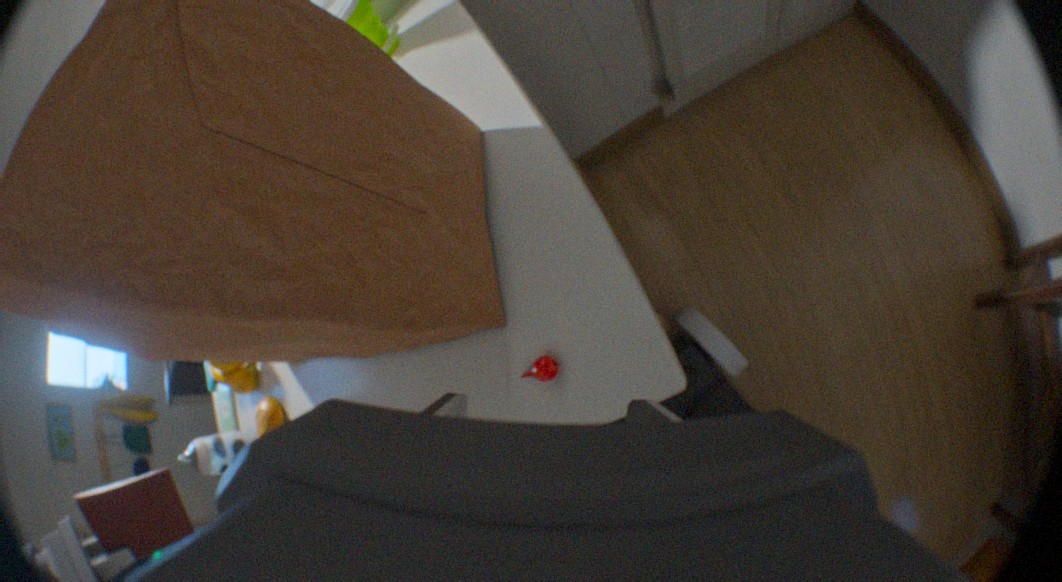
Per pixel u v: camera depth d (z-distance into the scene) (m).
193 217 0.066
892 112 0.508
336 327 0.113
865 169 0.576
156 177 0.055
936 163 0.421
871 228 0.565
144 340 0.093
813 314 0.641
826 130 0.641
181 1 0.051
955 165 0.369
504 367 0.215
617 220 0.934
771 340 0.691
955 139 0.356
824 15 0.538
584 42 0.564
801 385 0.632
